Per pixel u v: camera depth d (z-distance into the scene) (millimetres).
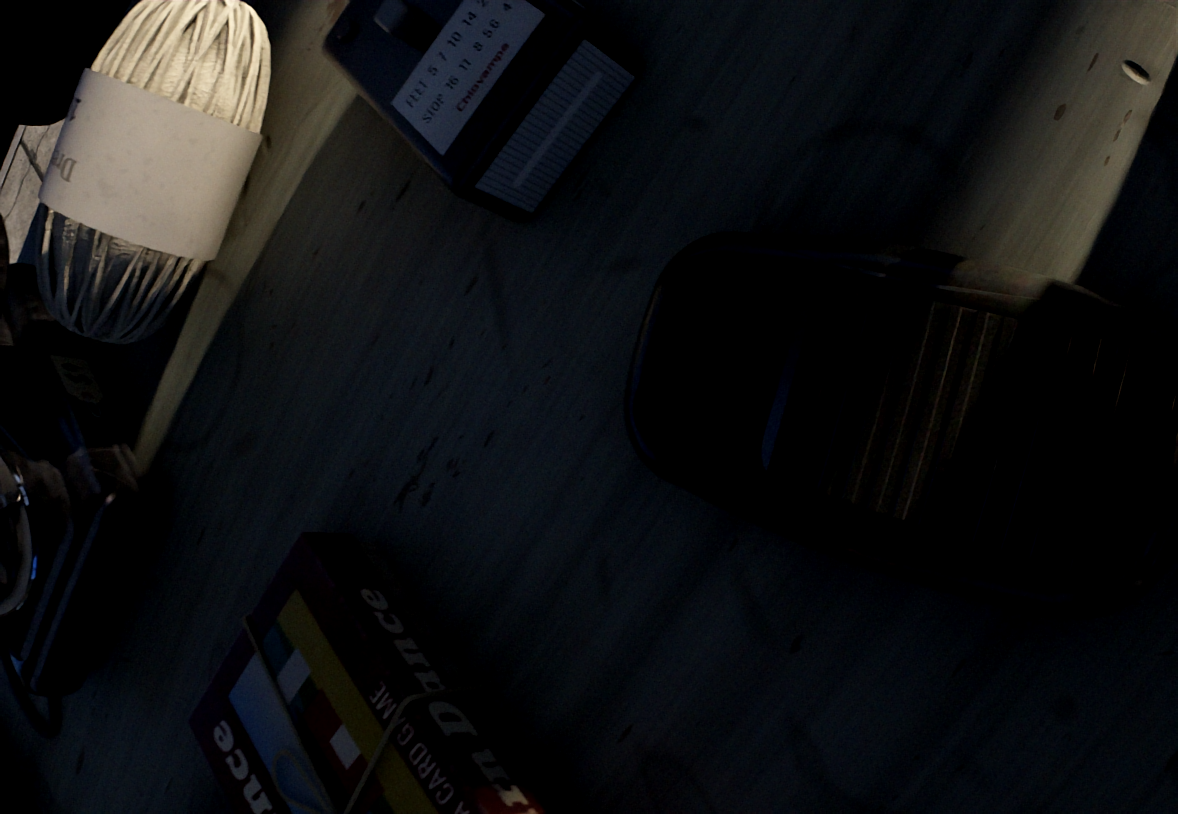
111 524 354
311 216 349
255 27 340
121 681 398
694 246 228
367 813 254
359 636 262
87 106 313
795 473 200
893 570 190
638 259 262
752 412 211
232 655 297
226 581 355
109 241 324
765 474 207
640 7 272
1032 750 187
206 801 352
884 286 195
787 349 208
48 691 384
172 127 318
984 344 178
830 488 194
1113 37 192
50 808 439
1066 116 198
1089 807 178
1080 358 166
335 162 345
